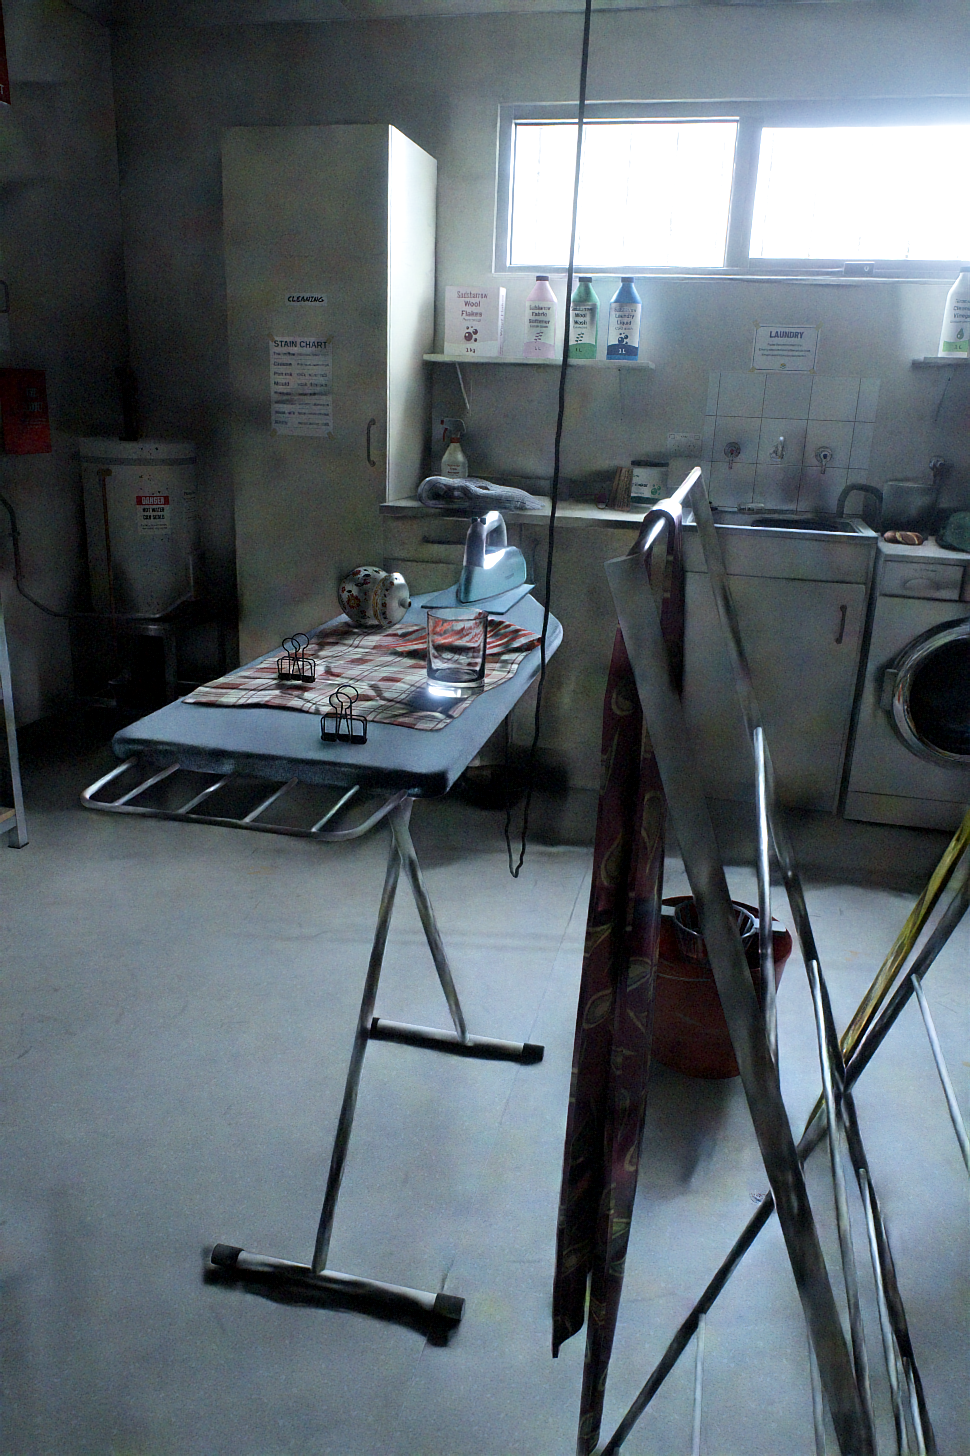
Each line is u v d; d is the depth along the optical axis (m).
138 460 3.531
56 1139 1.787
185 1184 1.698
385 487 3.356
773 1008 0.480
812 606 3.153
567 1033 2.141
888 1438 1.325
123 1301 1.478
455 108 3.456
